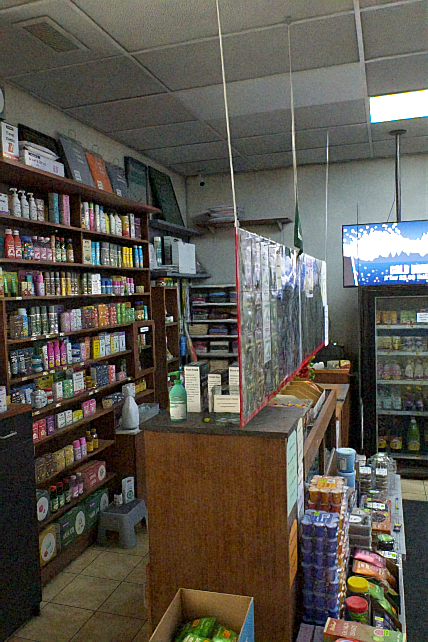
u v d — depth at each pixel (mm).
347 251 4661
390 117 4096
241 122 4133
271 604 1846
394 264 4545
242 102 3669
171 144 4688
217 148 4869
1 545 2547
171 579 1963
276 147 4896
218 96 3540
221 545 1891
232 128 4285
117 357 4297
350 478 3098
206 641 1547
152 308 4902
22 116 3328
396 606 2246
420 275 4486
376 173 5402
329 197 5565
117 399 4124
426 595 2909
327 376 4696
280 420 1944
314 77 3269
